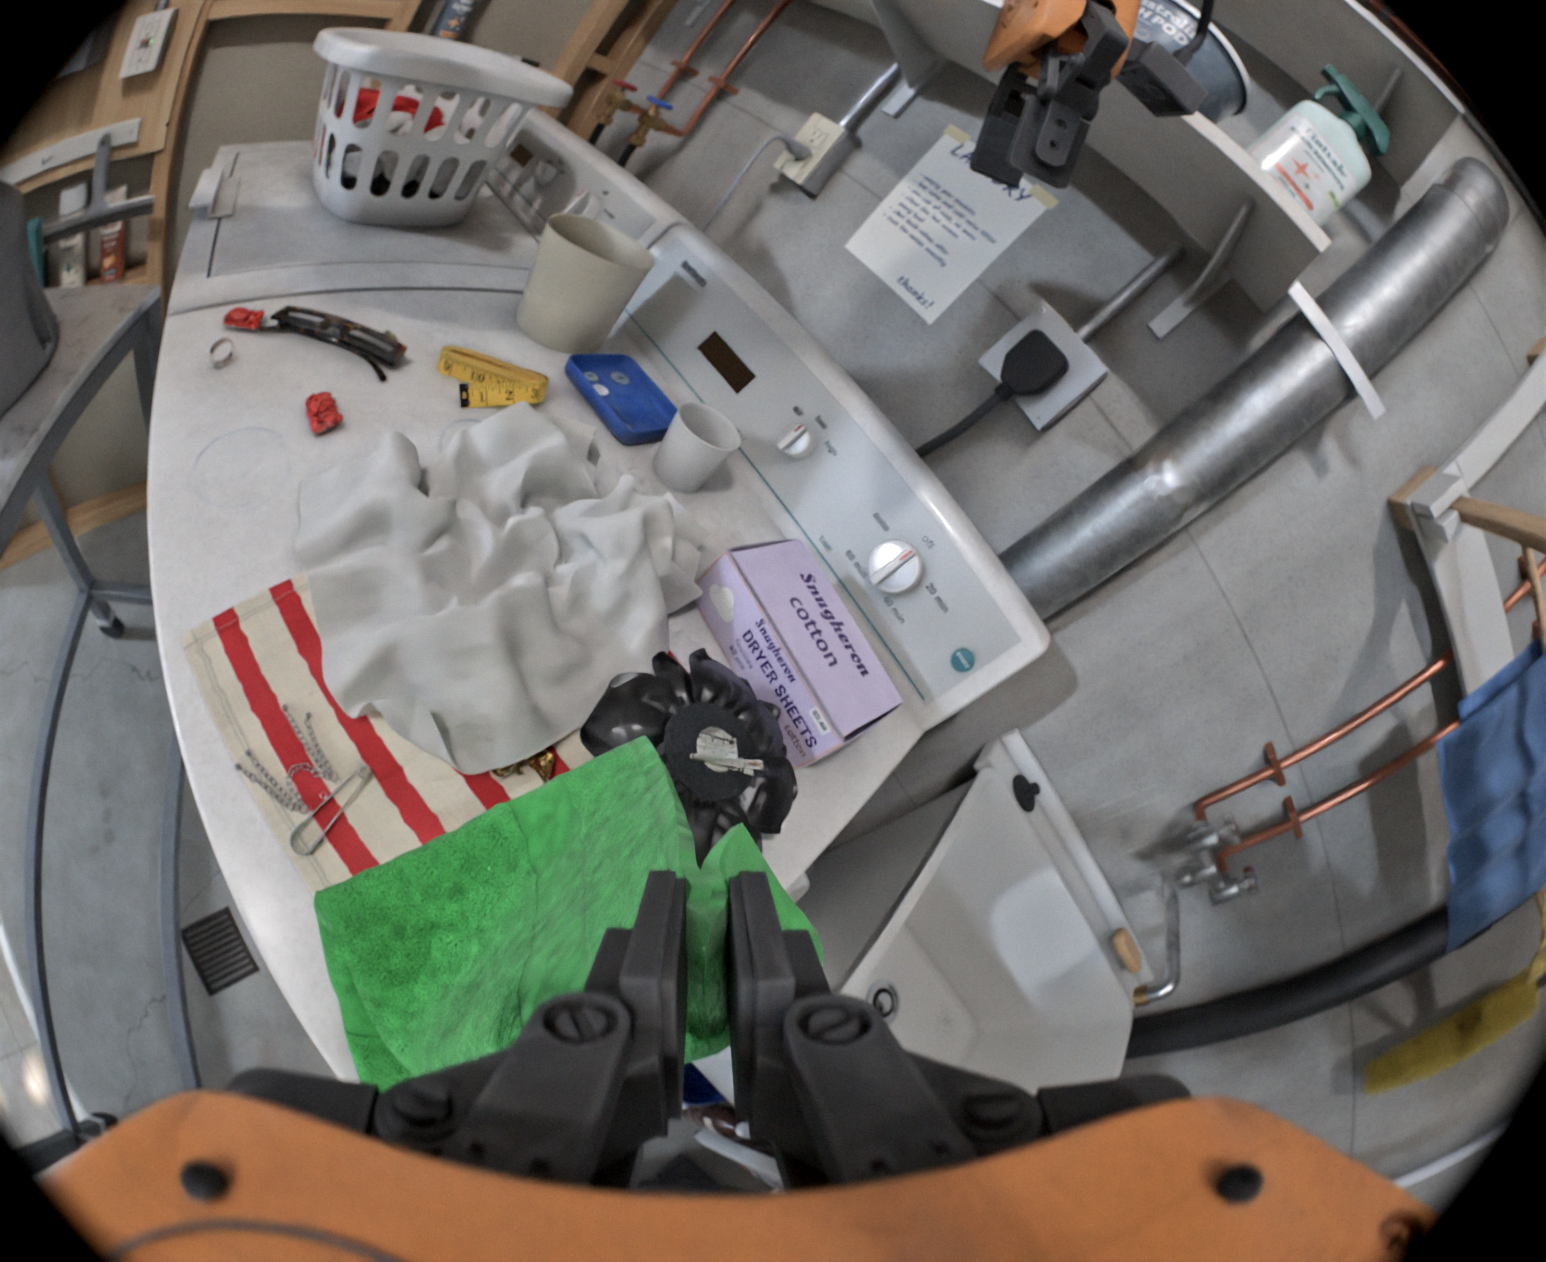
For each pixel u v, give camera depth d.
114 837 0.478
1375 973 0.310
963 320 0.592
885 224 0.596
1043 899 0.668
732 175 0.697
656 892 0.084
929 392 0.659
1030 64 0.139
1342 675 0.396
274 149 0.378
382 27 0.347
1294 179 0.165
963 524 0.485
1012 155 0.157
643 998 0.057
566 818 0.228
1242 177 0.182
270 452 0.257
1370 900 0.370
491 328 0.452
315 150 0.355
